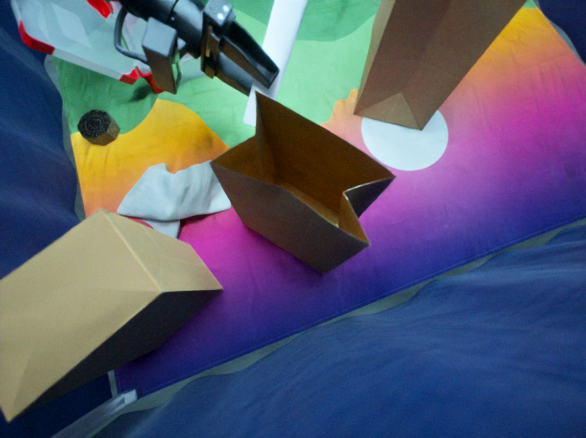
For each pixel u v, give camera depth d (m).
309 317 0.488
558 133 0.573
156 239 0.368
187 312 0.428
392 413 0.157
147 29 0.268
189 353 0.476
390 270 0.507
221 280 0.507
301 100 0.603
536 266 0.368
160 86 0.374
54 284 0.262
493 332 0.234
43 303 0.258
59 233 0.478
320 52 0.636
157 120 0.596
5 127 0.448
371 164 0.287
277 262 0.514
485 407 0.135
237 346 0.478
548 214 0.529
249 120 0.370
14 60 0.520
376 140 0.576
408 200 0.541
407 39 0.409
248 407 0.273
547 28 0.641
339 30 0.652
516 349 0.193
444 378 0.172
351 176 0.346
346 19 0.660
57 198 0.510
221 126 0.590
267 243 0.523
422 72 0.460
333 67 0.625
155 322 0.329
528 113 0.586
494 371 0.168
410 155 0.566
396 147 0.571
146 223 0.537
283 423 0.204
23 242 0.417
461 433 0.125
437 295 0.421
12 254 0.395
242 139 0.581
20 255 0.406
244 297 0.499
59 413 0.371
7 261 0.383
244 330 0.484
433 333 0.278
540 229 0.522
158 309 0.296
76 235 0.274
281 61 0.350
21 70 0.528
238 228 0.532
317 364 0.285
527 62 0.619
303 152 0.373
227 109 0.600
